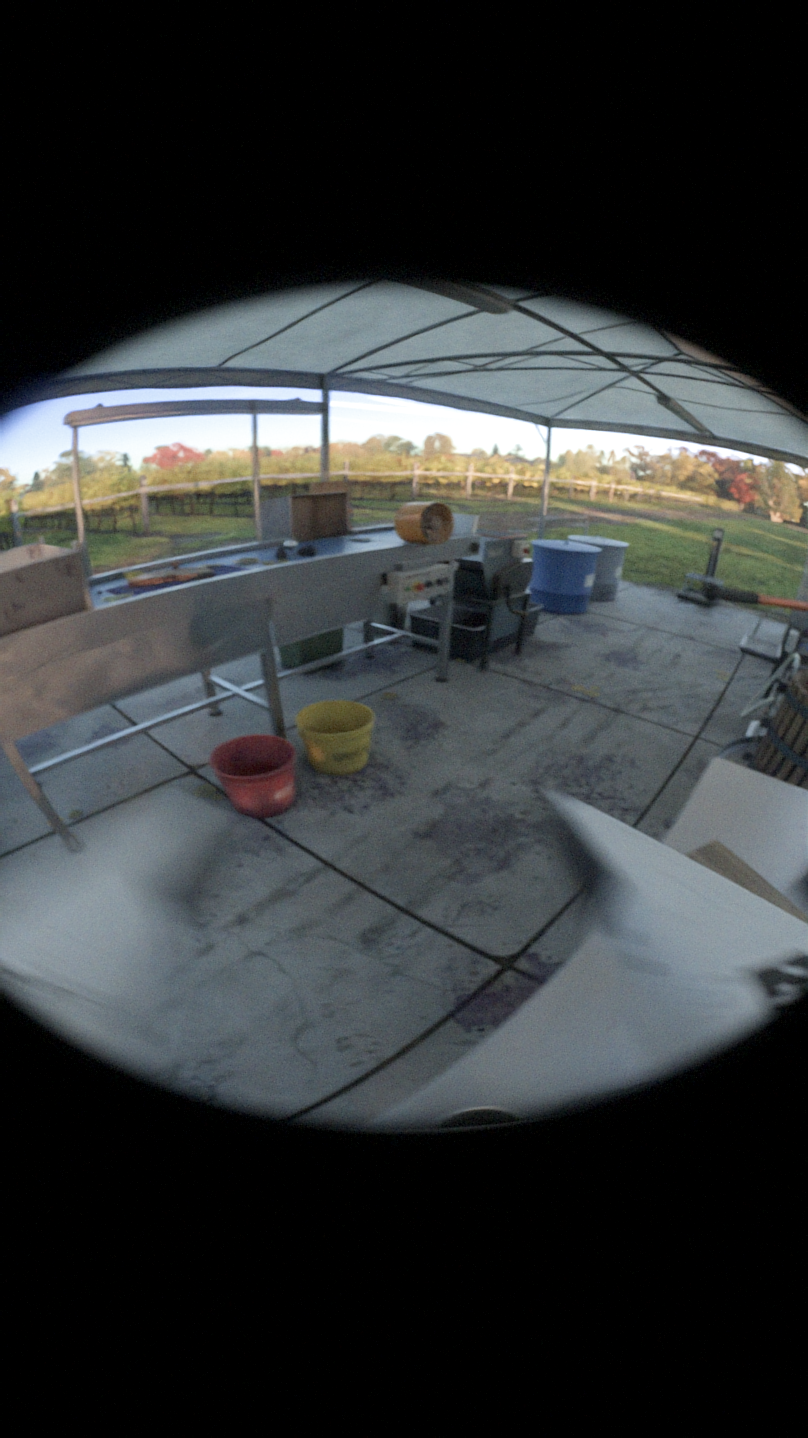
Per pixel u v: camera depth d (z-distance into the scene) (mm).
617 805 1811
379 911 1367
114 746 2115
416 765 2055
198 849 99
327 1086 794
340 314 1549
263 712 2432
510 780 1966
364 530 2552
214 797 1822
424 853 1597
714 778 711
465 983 1125
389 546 1995
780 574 7305
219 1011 993
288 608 1765
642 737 2261
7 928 52
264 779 1596
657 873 78
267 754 1844
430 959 1204
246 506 13837
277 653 3115
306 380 2398
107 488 9908
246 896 1394
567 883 1459
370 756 2109
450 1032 972
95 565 6166
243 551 2095
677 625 3892
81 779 1874
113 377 1618
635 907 72
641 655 3217
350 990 1099
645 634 3623
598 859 88
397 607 3324
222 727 2296
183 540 7949
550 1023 358
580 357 2412
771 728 1102
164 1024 918
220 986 1074
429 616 3275
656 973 60
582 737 2261
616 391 3269
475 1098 277
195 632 1528
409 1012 1036
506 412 3932
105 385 1625
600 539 4270
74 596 1183
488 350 2261
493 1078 300
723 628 3922
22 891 1268
